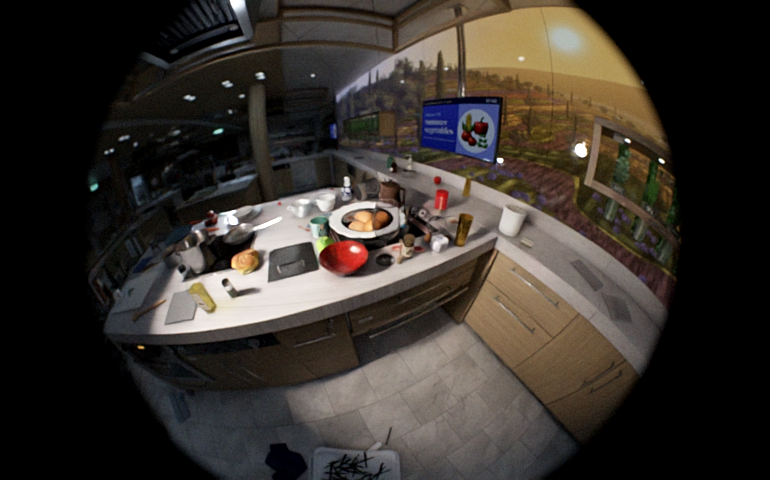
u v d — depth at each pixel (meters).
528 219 0.991
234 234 0.838
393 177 1.823
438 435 0.570
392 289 0.629
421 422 0.671
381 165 2.409
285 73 1.896
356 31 1.051
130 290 0.280
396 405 0.793
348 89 3.335
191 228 0.884
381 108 2.365
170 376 0.302
